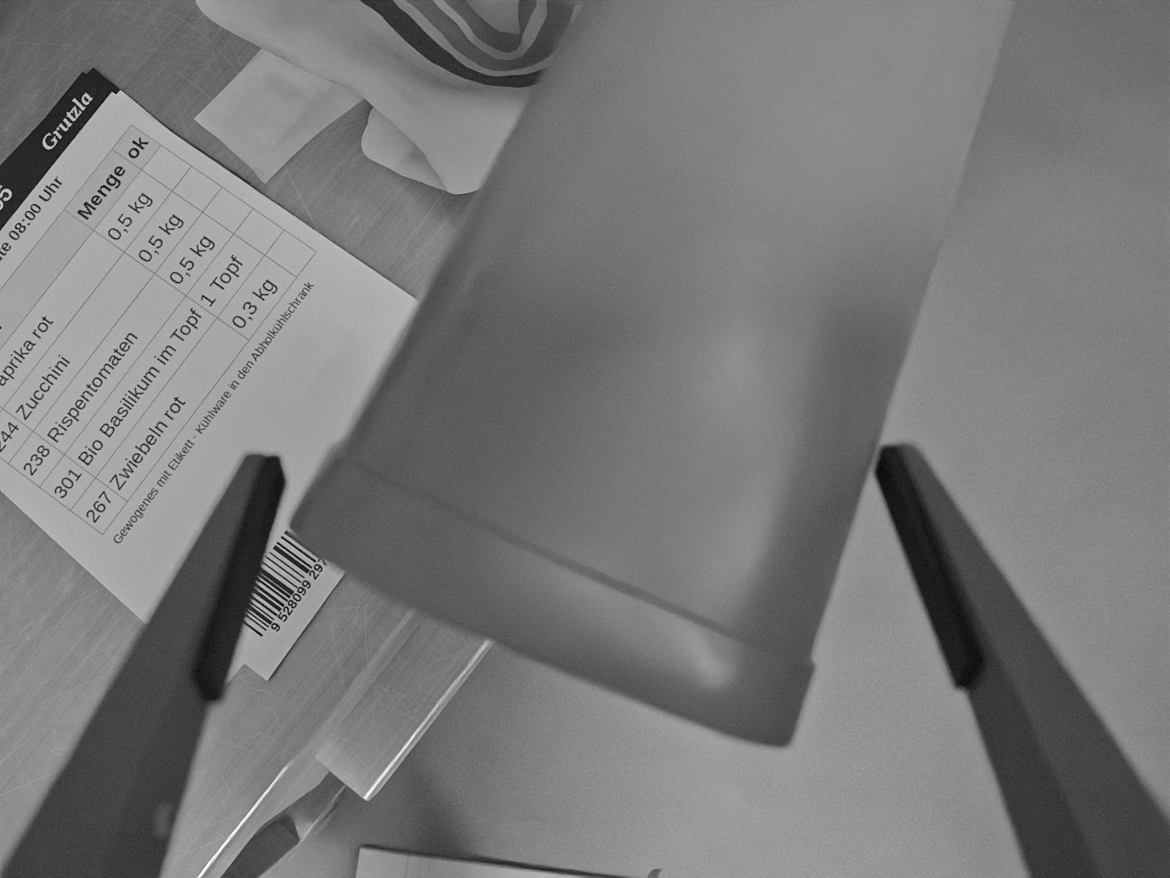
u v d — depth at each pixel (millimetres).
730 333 99
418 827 1214
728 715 98
